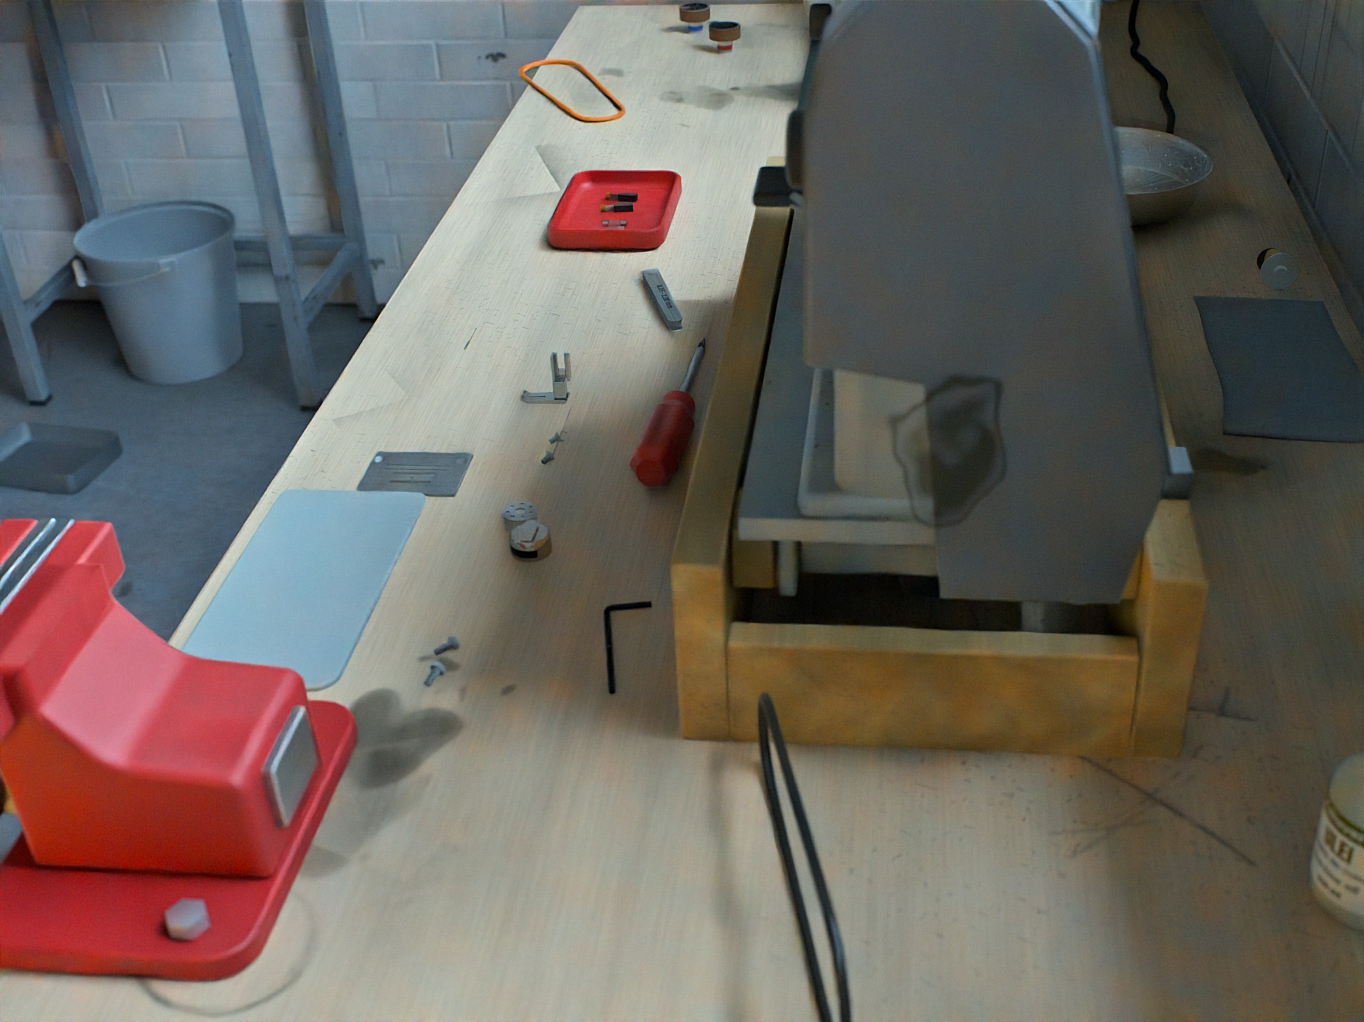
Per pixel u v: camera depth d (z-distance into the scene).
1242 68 1.708
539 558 0.921
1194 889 0.693
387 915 0.698
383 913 0.699
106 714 0.683
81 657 0.689
